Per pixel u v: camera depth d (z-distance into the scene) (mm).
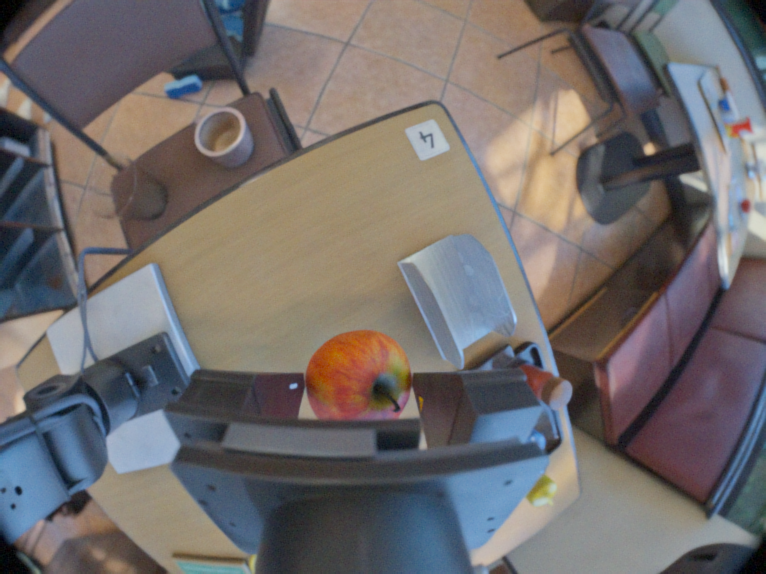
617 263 1276
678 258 924
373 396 160
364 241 284
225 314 261
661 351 824
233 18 680
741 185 568
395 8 957
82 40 167
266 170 261
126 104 763
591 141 1201
